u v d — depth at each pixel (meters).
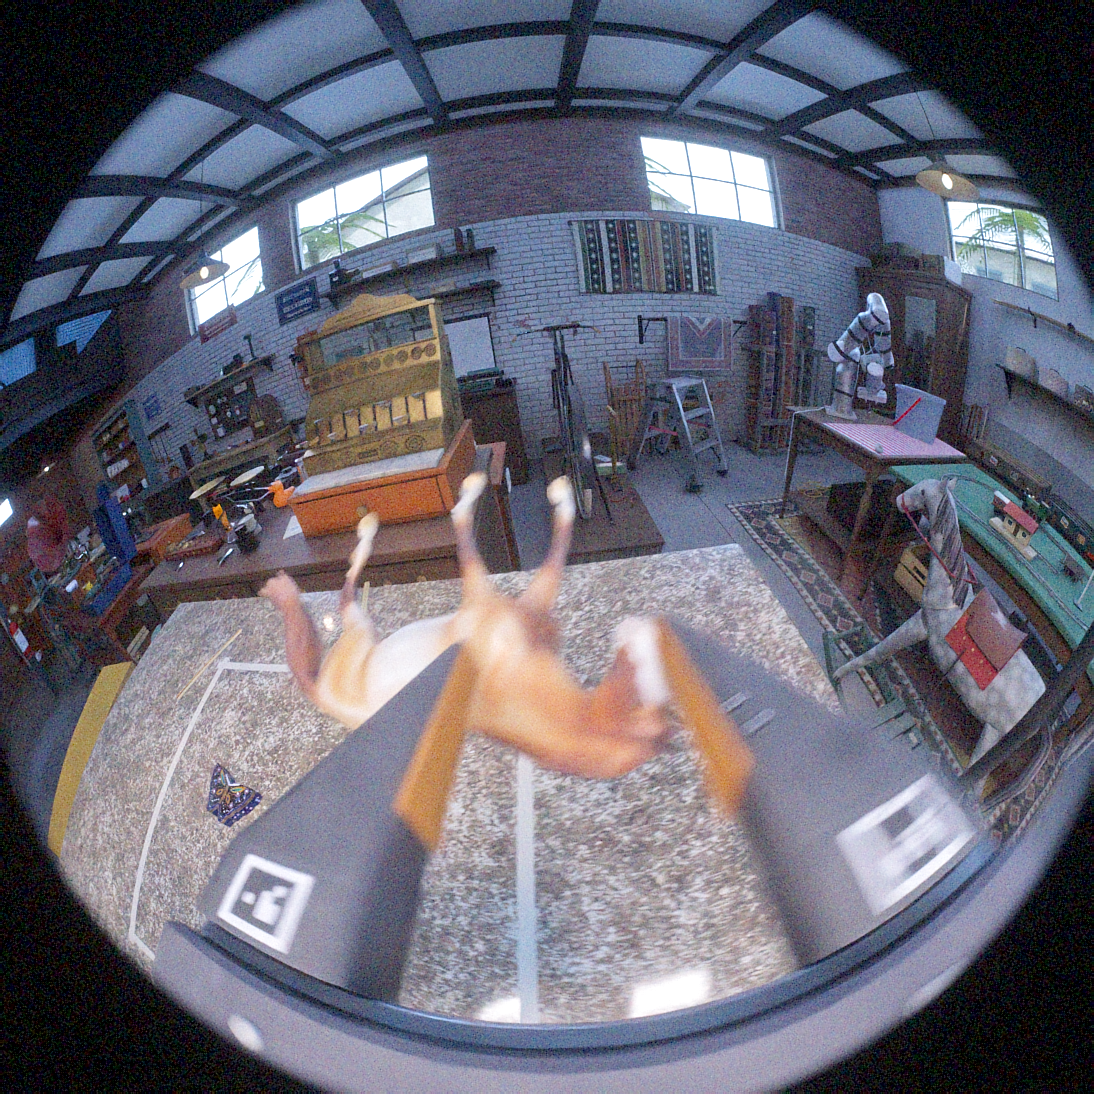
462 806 0.348
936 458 1.202
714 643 0.102
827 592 1.615
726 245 2.415
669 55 0.781
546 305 2.756
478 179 2.057
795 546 1.966
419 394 0.792
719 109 1.336
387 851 0.051
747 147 1.757
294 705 0.468
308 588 0.830
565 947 0.206
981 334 1.363
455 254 2.280
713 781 0.073
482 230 2.340
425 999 0.144
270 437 2.713
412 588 0.695
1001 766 0.493
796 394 3.219
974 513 0.802
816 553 1.882
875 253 2.181
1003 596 1.154
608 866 0.278
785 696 0.072
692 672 0.094
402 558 0.766
